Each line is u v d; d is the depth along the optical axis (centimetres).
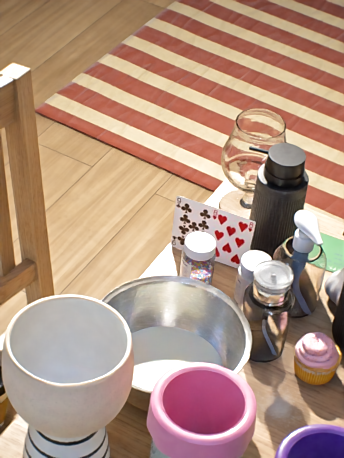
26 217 179.0
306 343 144.2
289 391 145.3
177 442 108.4
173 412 115.8
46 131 305.1
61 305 121.7
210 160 300.1
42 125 306.9
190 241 150.8
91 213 281.7
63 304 121.6
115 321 120.3
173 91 322.9
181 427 118.0
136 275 266.7
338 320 148.4
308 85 331.0
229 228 158.1
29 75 164.9
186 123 311.9
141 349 144.2
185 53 338.1
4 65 326.9
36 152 173.2
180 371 114.0
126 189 289.7
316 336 145.4
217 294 143.5
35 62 329.3
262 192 155.2
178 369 114.2
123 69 328.4
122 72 327.3
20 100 165.0
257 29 351.9
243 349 138.4
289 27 354.4
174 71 330.5
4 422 174.6
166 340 145.7
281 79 332.1
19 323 119.2
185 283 144.7
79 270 266.4
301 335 152.8
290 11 361.9
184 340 145.9
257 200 157.0
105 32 344.4
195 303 145.8
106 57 332.3
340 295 147.5
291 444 108.4
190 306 146.3
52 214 280.3
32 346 123.8
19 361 122.6
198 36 345.8
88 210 282.5
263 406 143.1
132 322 145.9
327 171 301.2
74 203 284.0
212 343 145.6
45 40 338.4
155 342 145.3
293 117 318.3
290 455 108.7
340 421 142.2
